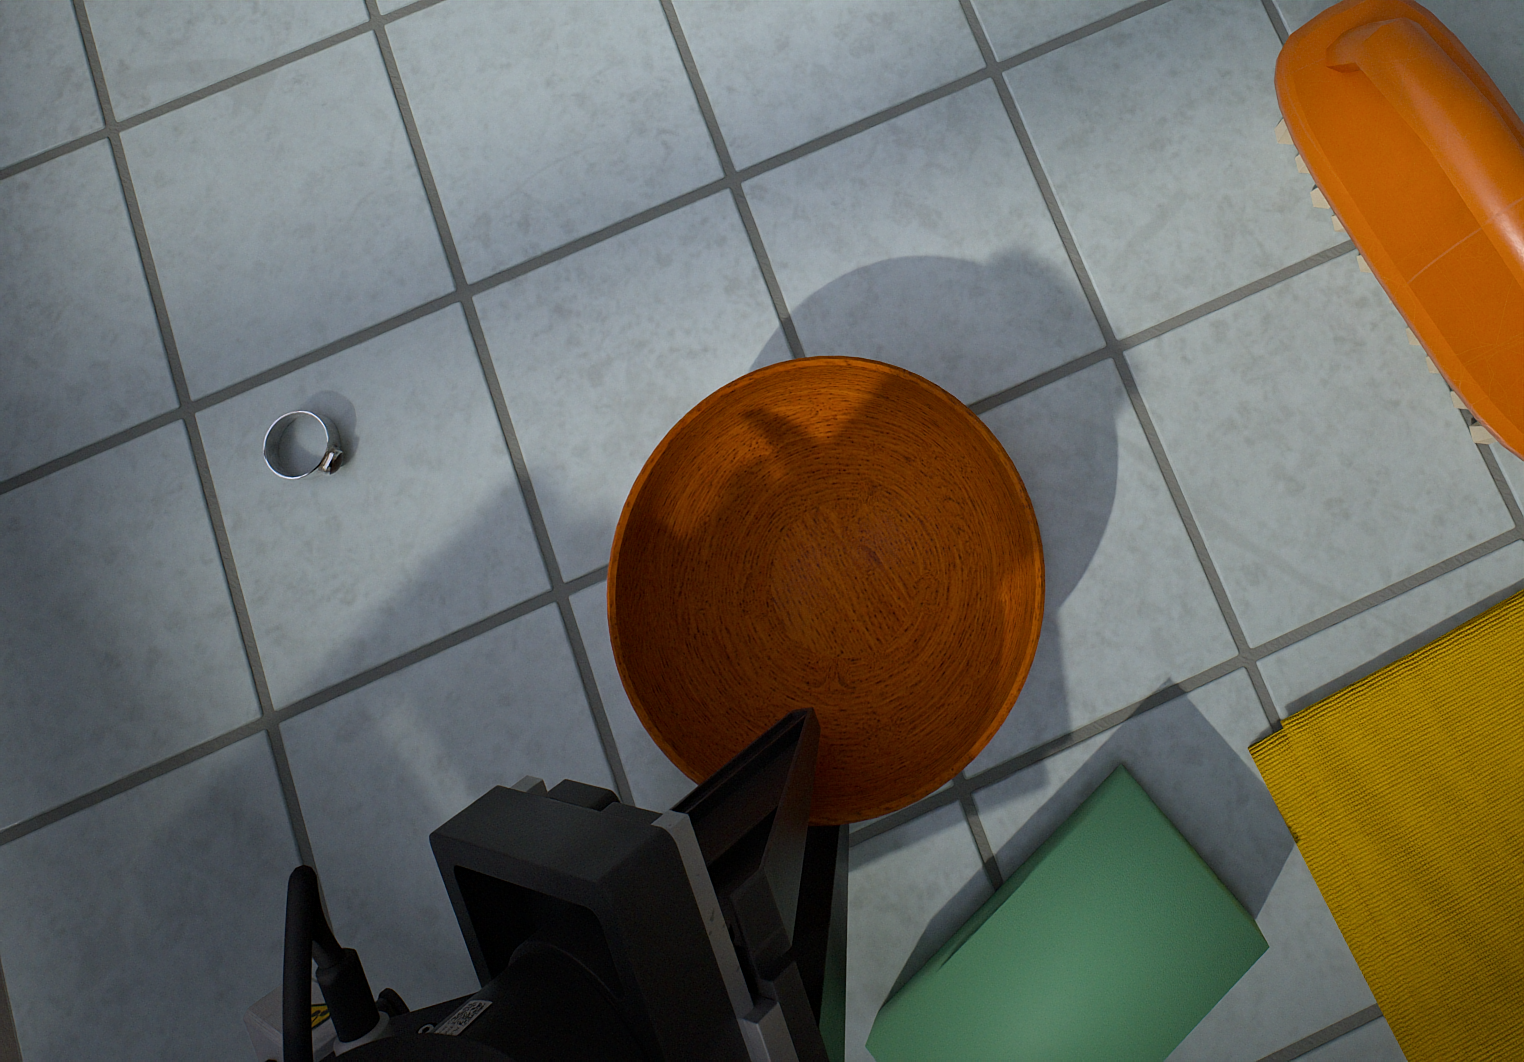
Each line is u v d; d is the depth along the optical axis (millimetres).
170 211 563
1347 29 527
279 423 535
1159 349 540
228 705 518
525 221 558
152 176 566
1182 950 461
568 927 379
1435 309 502
